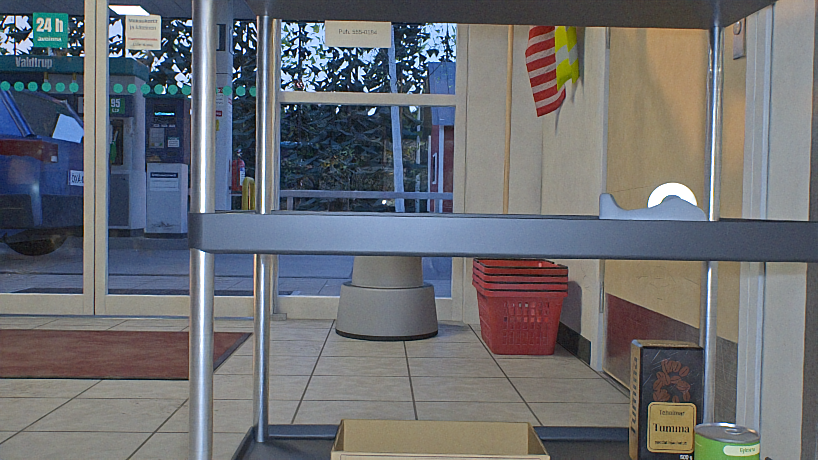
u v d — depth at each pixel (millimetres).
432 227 794
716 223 802
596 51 2588
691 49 1798
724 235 803
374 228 792
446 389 2212
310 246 791
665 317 1931
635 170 2182
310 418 1889
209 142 790
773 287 1397
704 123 1718
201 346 793
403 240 793
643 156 2117
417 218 793
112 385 2192
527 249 797
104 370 2358
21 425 1790
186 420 1853
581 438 1241
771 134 1413
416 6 1115
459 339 3047
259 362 1203
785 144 1364
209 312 796
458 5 1106
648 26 1213
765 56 1417
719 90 1211
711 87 1214
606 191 2460
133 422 1829
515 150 3447
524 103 3442
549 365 2573
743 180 1494
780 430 1365
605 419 1925
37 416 1866
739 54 1544
